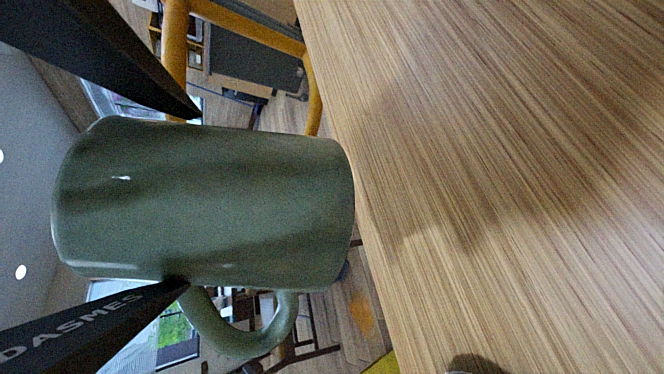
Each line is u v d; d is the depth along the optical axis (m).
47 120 2.735
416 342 0.167
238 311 3.313
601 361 0.090
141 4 1.856
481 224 0.130
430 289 0.157
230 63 1.565
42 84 2.639
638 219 0.083
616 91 0.088
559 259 0.101
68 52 0.053
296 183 0.079
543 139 0.107
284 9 1.962
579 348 0.095
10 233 2.224
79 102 3.000
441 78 0.153
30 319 2.500
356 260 1.353
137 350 2.981
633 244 0.084
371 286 1.232
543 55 0.107
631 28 0.085
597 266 0.092
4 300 2.163
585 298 0.094
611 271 0.088
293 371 2.228
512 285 0.116
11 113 2.217
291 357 1.320
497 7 0.125
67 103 2.976
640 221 0.083
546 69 0.106
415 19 0.173
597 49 0.093
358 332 1.326
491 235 0.125
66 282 2.928
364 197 0.223
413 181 0.172
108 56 0.053
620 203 0.087
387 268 0.194
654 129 0.081
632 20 0.085
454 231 0.143
